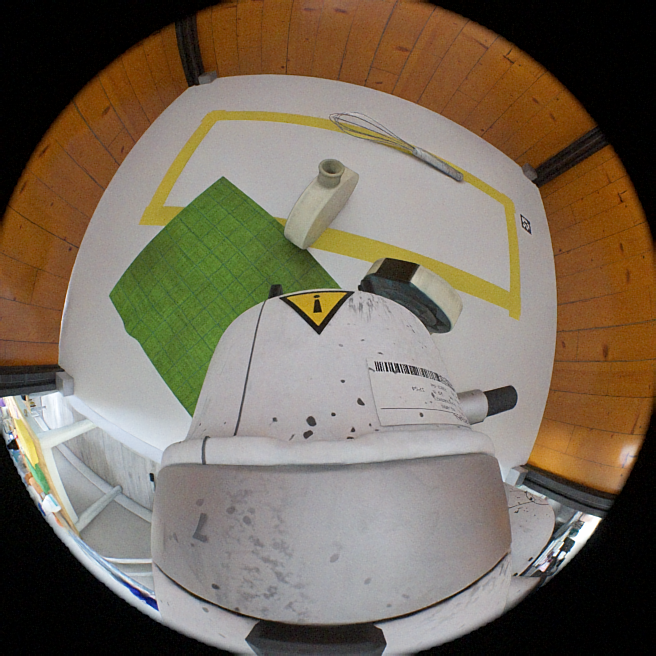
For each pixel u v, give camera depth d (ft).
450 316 0.739
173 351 0.975
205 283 1.013
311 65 1.051
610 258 0.627
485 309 1.174
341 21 0.481
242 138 1.085
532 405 1.194
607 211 0.525
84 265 0.919
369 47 0.760
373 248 1.115
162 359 0.964
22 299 0.409
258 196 1.071
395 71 0.974
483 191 1.254
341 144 1.147
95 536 1.059
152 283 0.979
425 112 1.276
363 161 1.152
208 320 1.005
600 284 0.780
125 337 0.946
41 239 0.485
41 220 0.421
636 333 0.353
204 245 1.022
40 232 0.452
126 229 0.974
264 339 0.183
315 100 1.165
